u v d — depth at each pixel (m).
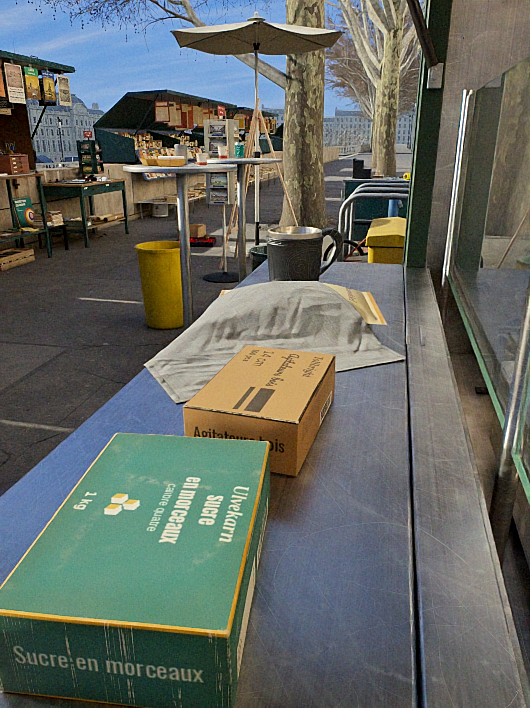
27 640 0.250
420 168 1.072
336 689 0.266
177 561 0.276
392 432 0.501
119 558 0.278
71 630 0.245
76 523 0.303
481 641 0.287
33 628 0.247
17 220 6.457
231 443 0.384
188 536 0.293
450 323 1.230
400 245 3.466
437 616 0.302
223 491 0.331
